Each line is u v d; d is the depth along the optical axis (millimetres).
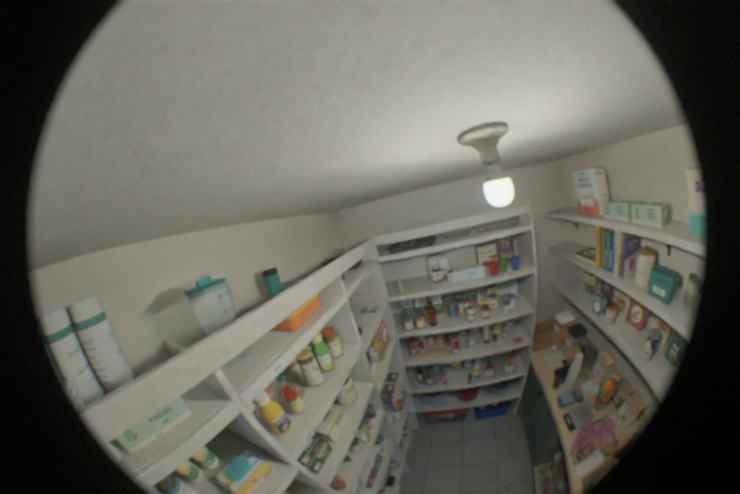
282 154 268
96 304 152
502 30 80
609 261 581
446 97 200
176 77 65
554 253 1196
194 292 367
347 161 398
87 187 69
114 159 82
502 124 295
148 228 321
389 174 656
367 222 1752
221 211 478
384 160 459
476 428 1277
